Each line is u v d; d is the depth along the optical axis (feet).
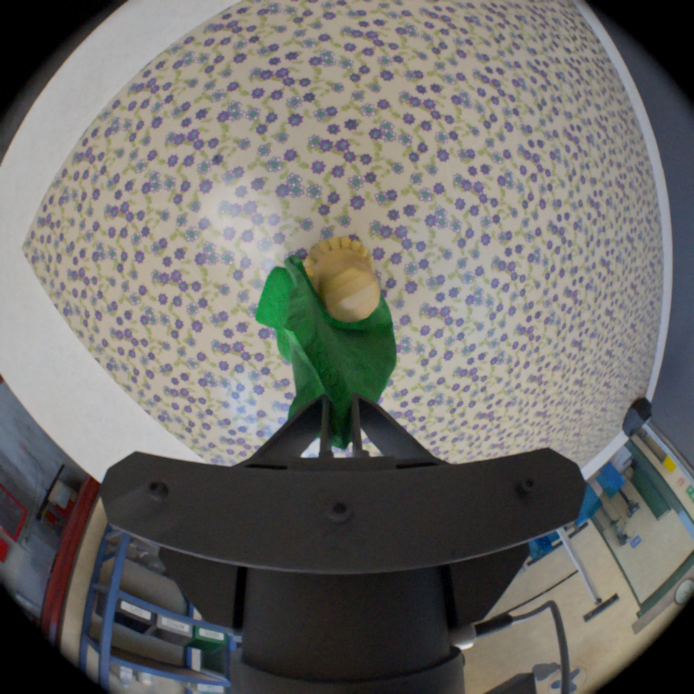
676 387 1.352
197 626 1.942
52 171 0.435
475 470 0.168
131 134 0.497
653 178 0.705
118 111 0.432
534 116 0.618
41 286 0.625
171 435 1.050
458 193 0.761
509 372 1.135
